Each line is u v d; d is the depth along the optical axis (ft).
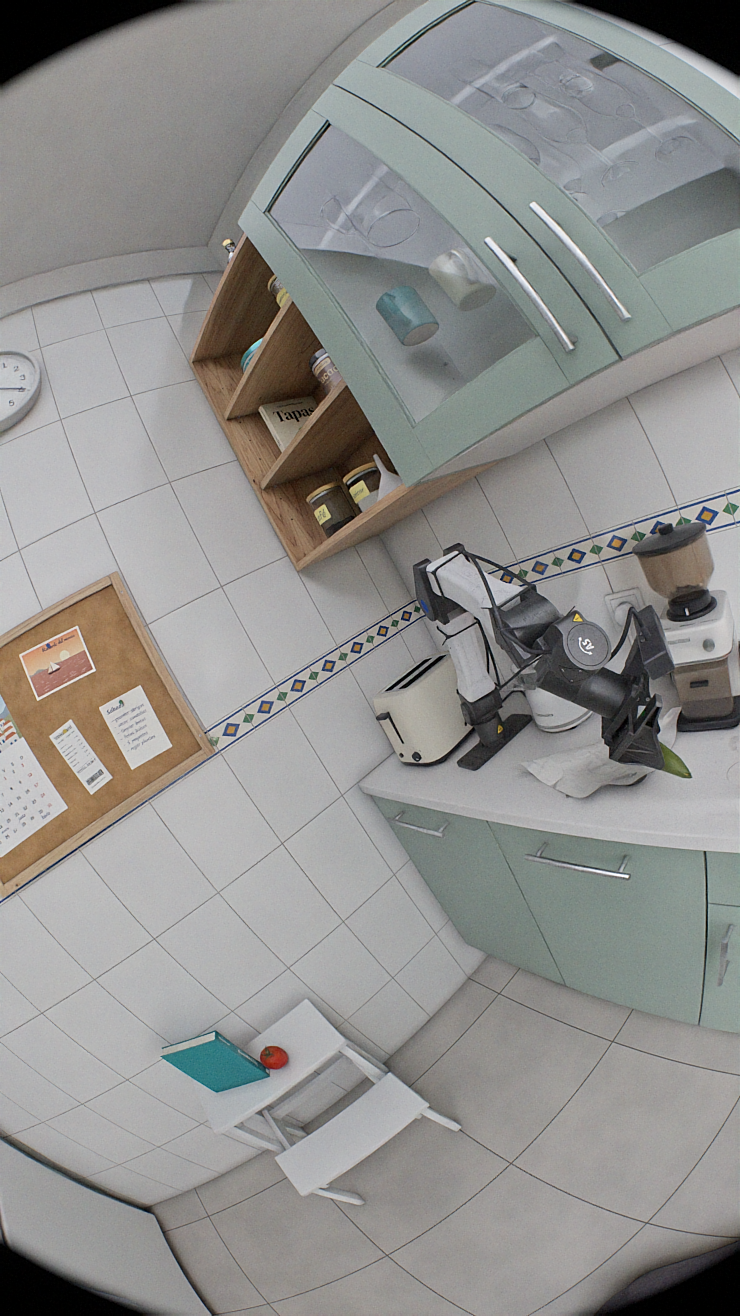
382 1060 3.329
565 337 1.071
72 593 2.540
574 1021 2.889
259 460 3.384
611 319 1.009
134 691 2.702
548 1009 3.181
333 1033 2.503
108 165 1.201
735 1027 1.517
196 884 2.774
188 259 2.980
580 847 2.010
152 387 2.935
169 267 2.909
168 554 2.970
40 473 2.402
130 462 2.826
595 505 2.440
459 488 3.150
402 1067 3.194
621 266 0.847
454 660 2.760
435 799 2.786
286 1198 1.689
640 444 2.007
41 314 2.249
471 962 4.129
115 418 2.752
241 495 3.344
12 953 1.843
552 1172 1.417
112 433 2.740
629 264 0.829
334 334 1.858
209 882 2.830
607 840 1.837
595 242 0.840
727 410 1.503
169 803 2.772
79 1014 1.994
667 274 0.758
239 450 3.287
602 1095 1.967
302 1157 1.803
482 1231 1.006
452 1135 2.182
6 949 1.824
